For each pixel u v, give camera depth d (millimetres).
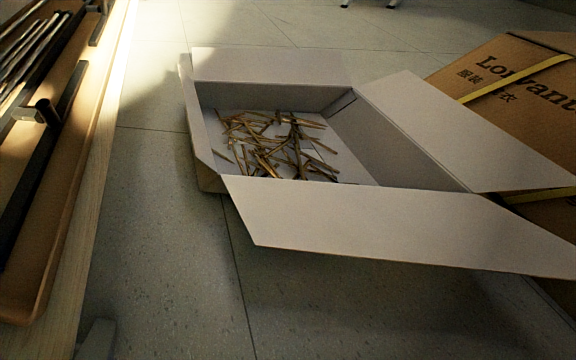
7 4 919
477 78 445
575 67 345
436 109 435
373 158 512
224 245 425
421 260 255
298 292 371
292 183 373
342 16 1215
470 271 384
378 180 499
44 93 499
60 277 253
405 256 260
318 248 268
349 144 571
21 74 528
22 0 1025
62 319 227
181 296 372
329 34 1062
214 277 390
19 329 222
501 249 268
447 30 1052
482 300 357
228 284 382
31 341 216
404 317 345
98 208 309
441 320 341
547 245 274
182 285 383
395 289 370
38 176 329
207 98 664
